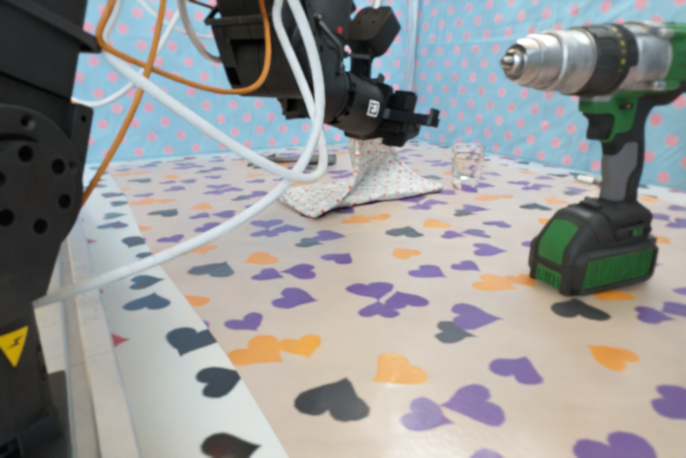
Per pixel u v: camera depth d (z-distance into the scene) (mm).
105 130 1018
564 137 981
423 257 520
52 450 195
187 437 267
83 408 239
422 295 433
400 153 1158
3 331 179
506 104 1093
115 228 613
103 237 581
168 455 254
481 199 752
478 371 324
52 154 181
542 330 376
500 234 591
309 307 410
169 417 282
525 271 484
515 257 517
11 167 167
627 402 295
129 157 1056
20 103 183
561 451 257
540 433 269
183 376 319
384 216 657
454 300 424
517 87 1060
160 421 279
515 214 674
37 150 175
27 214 174
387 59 1313
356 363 333
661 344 355
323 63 403
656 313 397
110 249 542
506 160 1079
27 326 191
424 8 1273
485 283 458
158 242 562
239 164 1015
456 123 1238
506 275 475
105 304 416
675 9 777
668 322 383
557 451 257
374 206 704
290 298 426
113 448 204
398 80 1349
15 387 186
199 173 931
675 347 351
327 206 641
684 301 422
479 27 1125
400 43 1319
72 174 190
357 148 685
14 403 186
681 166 805
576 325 383
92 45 204
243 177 898
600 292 439
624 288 448
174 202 728
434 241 564
